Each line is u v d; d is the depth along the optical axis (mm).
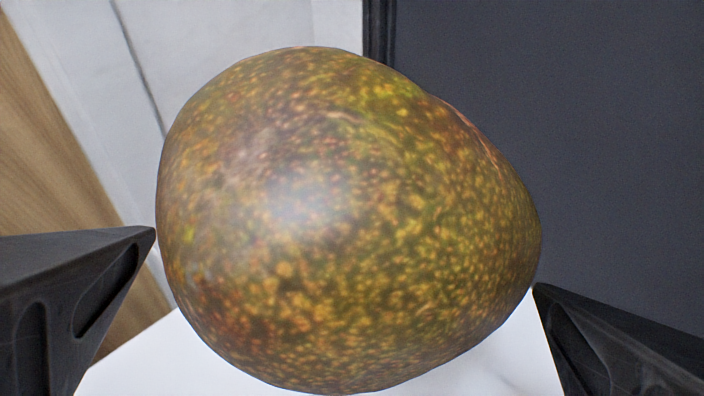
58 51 548
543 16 313
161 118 699
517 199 105
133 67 614
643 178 320
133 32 606
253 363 91
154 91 669
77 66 570
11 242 81
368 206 81
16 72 580
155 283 932
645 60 281
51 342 72
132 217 766
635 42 280
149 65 643
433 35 390
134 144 676
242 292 82
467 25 361
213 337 90
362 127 85
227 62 720
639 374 76
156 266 862
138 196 729
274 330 84
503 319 108
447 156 90
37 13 515
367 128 85
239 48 720
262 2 702
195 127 91
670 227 324
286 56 97
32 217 694
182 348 432
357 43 725
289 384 96
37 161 655
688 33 258
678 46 265
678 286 343
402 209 83
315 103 87
